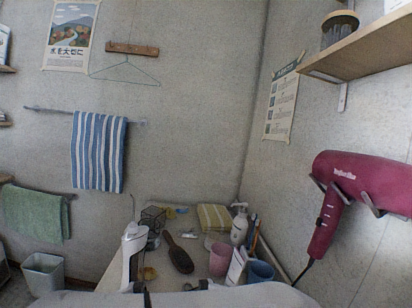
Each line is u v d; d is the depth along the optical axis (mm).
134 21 803
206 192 964
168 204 929
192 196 961
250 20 850
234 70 883
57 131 847
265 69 811
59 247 940
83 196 909
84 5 760
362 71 265
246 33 859
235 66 880
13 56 759
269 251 524
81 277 983
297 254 406
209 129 916
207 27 839
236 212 907
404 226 186
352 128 306
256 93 905
